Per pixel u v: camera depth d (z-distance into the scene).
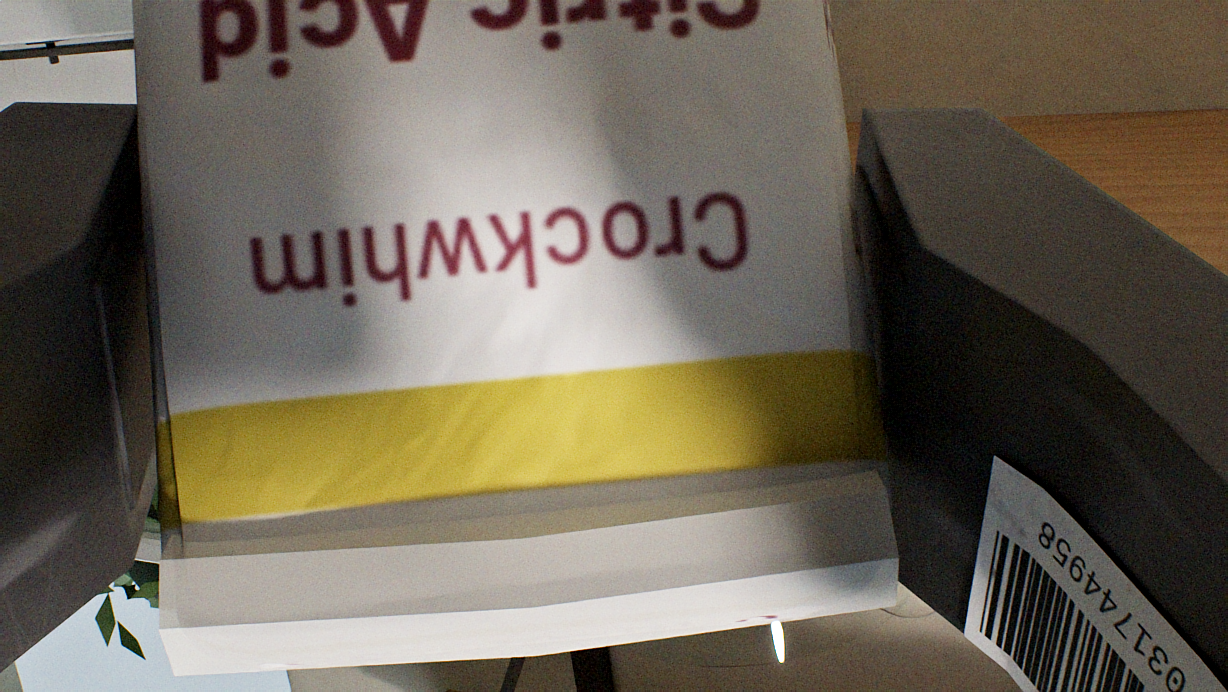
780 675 0.772
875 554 0.104
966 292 0.100
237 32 0.107
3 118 0.113
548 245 0.105
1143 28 0.585
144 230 0.109
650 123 0.105
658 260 0.105
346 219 0.105
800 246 0.106
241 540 0.107
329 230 0.105
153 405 0.110
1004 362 0.099
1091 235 0.104
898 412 0.109
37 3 1.024
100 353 0.104
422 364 0.105
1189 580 0.087
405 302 0.105
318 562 0.104
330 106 0.105
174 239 0.106
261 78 0.106
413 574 0.104
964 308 0.101
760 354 0.106
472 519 0.107
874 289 0.114
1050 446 0.098
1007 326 0.098
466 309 0.105
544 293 0.105
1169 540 0.088
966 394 0.103
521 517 0.106
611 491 0.107
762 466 0.107
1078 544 0.096
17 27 1.041
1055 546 0.099
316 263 0.105
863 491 0.105
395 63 0.106
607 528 0.104
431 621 0.104
